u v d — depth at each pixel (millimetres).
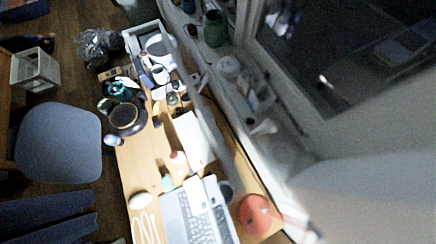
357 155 369
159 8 1625
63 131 715
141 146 749
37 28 2262
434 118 224
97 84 1811
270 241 696
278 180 486
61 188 1356
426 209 148
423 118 235
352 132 370
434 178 180
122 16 2319
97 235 1207
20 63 1733
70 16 2356
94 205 1294
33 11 2292
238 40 665
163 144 750
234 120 707
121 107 722
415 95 242
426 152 238
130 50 1114
